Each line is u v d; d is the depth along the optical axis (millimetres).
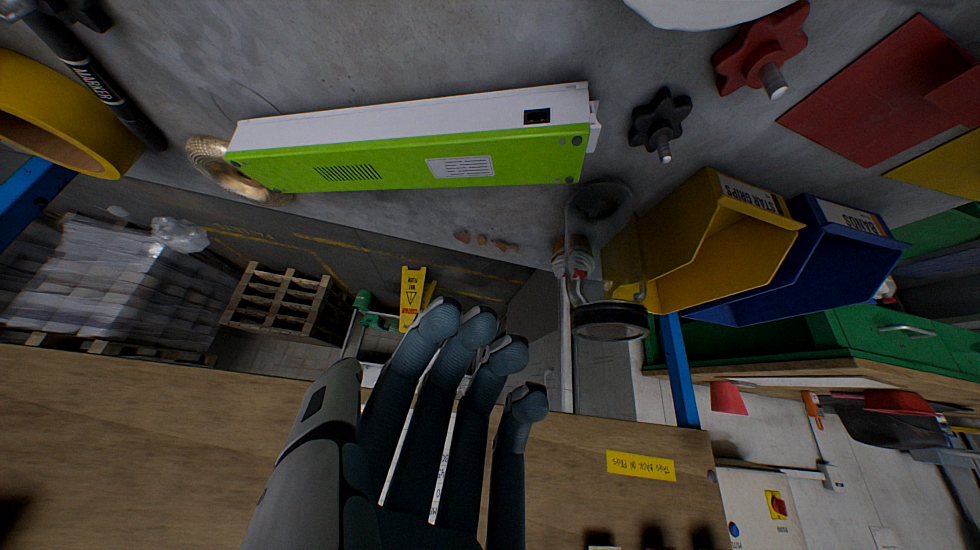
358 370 106
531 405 86
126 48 206
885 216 267
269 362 3764
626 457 379
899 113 181
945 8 137
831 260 294
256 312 2881
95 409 269
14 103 214
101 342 2127
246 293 2961
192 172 340
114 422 269
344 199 353
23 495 238
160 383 288
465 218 359
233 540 259
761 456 1076
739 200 219
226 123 261
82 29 198
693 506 377
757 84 166
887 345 597
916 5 137
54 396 266
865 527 1070
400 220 384
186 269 2779
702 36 158
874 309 636
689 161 237
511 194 305
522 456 103
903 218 266
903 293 1649
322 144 213
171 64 214
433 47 180
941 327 678
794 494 1049
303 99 228
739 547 781
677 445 405
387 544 63
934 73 159
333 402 72
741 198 234
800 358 606
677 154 232
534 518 325
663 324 517
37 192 343
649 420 1017
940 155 203
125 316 2320
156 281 2509
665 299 372
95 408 269
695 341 919
